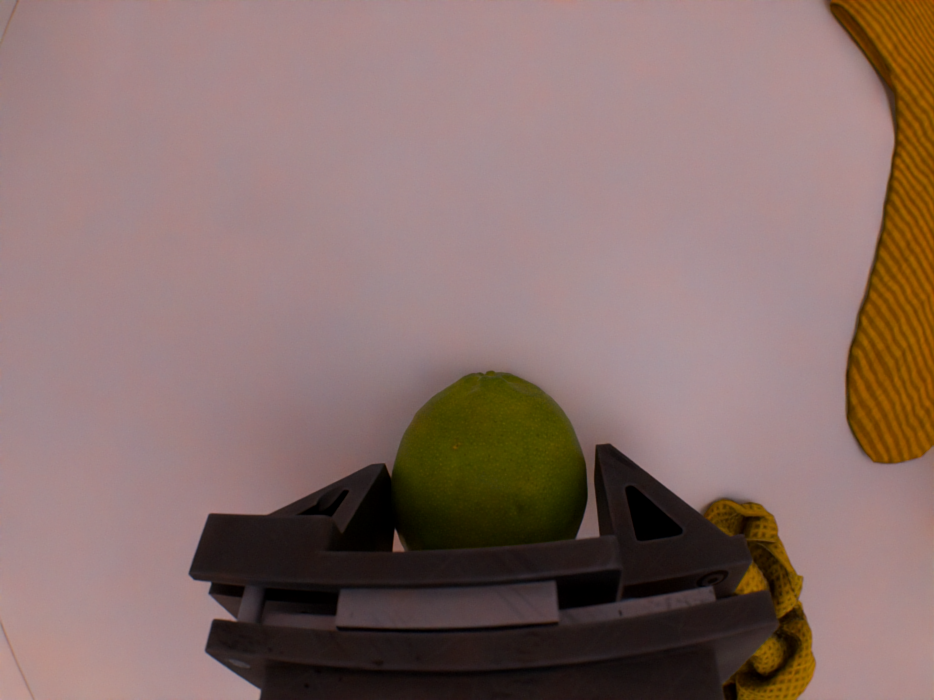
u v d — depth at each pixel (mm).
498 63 165
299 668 78
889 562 173
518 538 125
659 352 172
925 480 168
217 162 176
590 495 179
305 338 180
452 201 171
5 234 187
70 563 205
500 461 126
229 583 93
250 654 76
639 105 163
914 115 143
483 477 124
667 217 167
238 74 171
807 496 173
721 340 170
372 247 175
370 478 136
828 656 180
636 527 134
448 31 164
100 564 202
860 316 162
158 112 175
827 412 169
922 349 154
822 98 155
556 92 165
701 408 173
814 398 169
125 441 191
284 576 90
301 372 181
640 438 175
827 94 155
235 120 173
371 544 124
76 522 200
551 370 175
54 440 196
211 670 203
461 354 177
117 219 181
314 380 181
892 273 155
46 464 198
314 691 74
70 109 178
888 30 133
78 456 195
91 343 188
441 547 128
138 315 185
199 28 170
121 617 205
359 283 177
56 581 208
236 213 177
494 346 176
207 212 178
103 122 177
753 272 166
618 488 127
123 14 171
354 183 173
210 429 187
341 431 183
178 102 174
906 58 135
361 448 183
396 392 180
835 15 147
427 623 83
